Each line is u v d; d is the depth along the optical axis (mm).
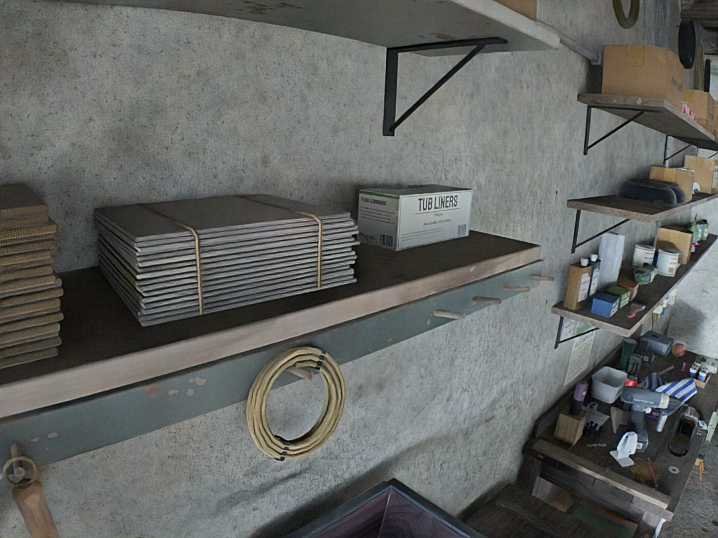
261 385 601
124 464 546
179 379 557
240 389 624
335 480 844
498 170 975
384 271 496
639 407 1379
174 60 482
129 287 355
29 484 397
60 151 425
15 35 363
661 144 1967
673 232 1939
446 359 1002
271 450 611
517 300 1175
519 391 1335
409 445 987
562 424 1478
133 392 517
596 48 1227
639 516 1211
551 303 1343
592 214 1432
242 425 666
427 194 600
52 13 380
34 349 266
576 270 1294
